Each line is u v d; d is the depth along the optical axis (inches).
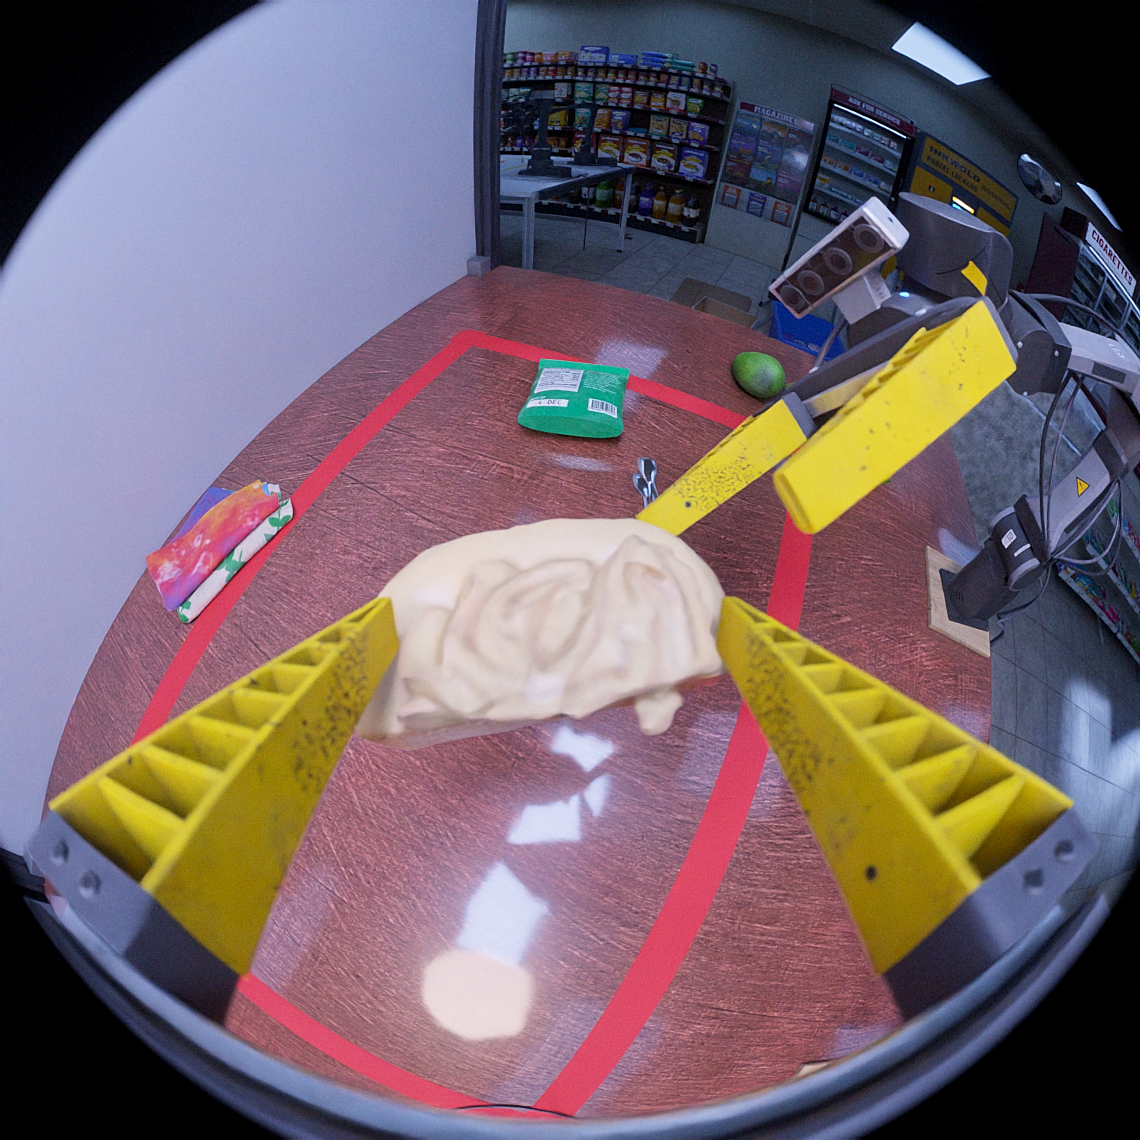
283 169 12.52
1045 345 5.03
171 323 12.33
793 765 3.04
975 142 38.60
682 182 111.31
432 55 13.22
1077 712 38.91
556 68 77.89
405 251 24.86
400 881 11.05
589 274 94.78
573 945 10.34
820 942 9.88
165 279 10.61
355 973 8.82
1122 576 36.98
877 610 17.30
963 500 22.21
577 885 11.51
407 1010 8.30
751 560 18.30
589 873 11.74
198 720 2.24
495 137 22.88
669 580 4.71
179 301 12.10
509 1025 8.43
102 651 13.24
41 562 8.85
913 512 20.90
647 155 99.63
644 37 64.56
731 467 8.02
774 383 22.55
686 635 4.47
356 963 9.07
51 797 7.81
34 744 7.71
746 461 8.08
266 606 15.76
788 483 3.72
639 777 13.52
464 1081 6.63
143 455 13.96
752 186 97.43
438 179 22.93
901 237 4.77
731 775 13.57
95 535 12.17
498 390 23.33
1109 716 36.64
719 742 14.21
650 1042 8.08
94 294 7.16
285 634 15.22
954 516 21.22
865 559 18.78
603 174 68.94
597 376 22.56
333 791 12.38
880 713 2.83
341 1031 7.12
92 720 11.26
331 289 21.08
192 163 7.51
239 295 15.35
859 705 2.80
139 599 15.09
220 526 16.19
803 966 9.39
